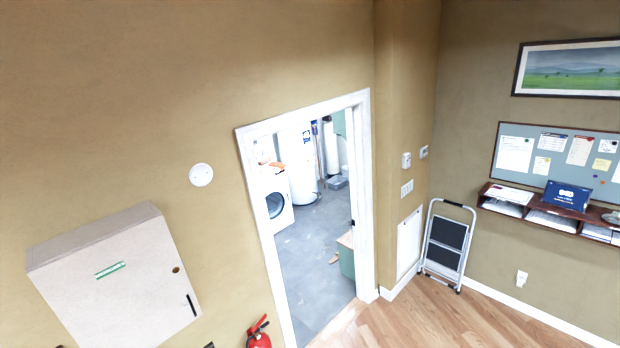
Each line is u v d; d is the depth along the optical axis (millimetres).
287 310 2005
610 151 1823
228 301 1635
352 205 2507
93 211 1077
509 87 2090
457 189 2678
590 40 1699
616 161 1821
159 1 1062
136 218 1070
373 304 2896
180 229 1332
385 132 2186
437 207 2907
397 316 2743
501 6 1951
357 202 2445
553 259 2308
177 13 1112
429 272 3192
